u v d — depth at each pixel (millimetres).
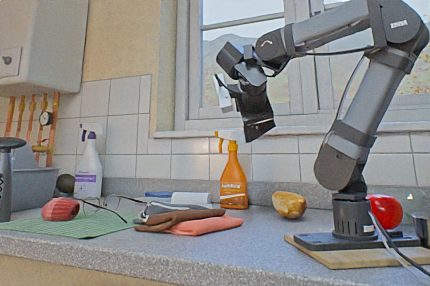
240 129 1161
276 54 719
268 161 1115
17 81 1309
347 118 601
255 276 480
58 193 1314
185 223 694
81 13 1591
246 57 747
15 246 677
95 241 639
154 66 1403
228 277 495
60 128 1532
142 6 1507
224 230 728
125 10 1544
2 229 743
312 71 1259
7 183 845
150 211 781
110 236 678
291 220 837
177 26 1563
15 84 1342
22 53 1326
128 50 1481
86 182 1250
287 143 1103
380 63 582
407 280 436
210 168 1192
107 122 1432
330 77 1252
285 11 1386
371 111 578
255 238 658
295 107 1279
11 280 710
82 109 1504
